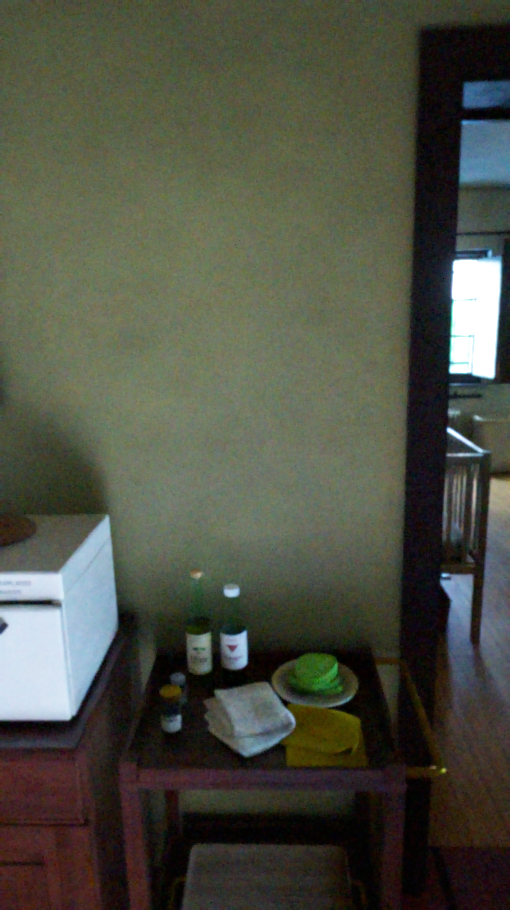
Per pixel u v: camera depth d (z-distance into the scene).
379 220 1.343
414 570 1.508
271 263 1.372
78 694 1.176
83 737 1.123
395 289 1.374
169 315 1.407
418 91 1.277
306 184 1.332
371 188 1.329
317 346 1.409
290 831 1.662
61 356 1.438
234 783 1.157
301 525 1.508
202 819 1.715
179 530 1.524
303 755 1.216
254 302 1.393
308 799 1.686
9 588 1.099
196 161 1.331
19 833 1.152
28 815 1.146
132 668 1.505
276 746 1.251
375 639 1.570
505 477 5.948
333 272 1.371
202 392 1.444
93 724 1.184
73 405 1.463
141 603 1.573
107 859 1.264
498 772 2.174
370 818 1.692
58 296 1.407
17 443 1.490
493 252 5.953
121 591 1.567
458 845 1.883
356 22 1.259
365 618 1.558
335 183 1.330
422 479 1.456
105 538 1.377
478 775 2.163
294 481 1.484
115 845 1.326
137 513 1.518
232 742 1.246
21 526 1.260
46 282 1.401
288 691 1.414
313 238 1.357
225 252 1.371
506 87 1.311
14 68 1.303
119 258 1.383
